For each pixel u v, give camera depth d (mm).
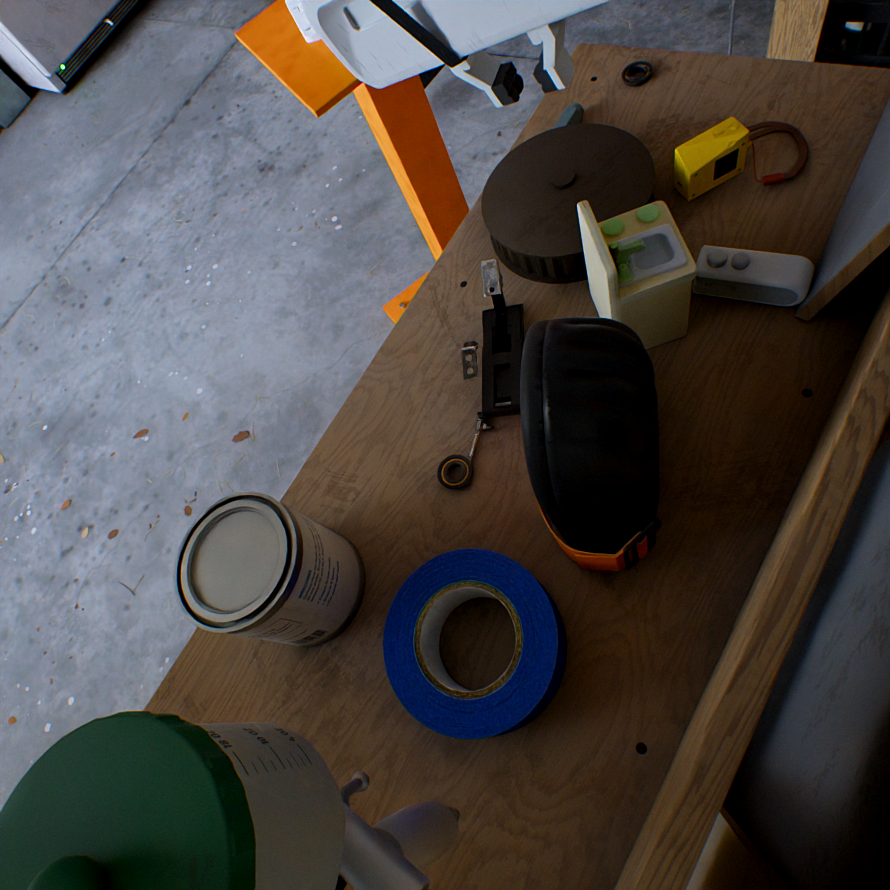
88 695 1627
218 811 187
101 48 3183
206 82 2712
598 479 386
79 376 2170
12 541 1945
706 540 481
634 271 487
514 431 571
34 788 210
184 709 562
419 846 329
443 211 1340
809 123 606
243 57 2700
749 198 593
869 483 1092
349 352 1824
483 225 687
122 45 3120
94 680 1640
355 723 509
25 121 3117
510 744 466
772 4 1855
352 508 592
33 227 2676
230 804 192
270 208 2215
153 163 2581
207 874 181
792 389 507
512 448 565
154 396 2009
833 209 561
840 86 612
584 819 432
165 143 2615
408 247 1922
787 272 514
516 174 633
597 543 494
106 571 1777
